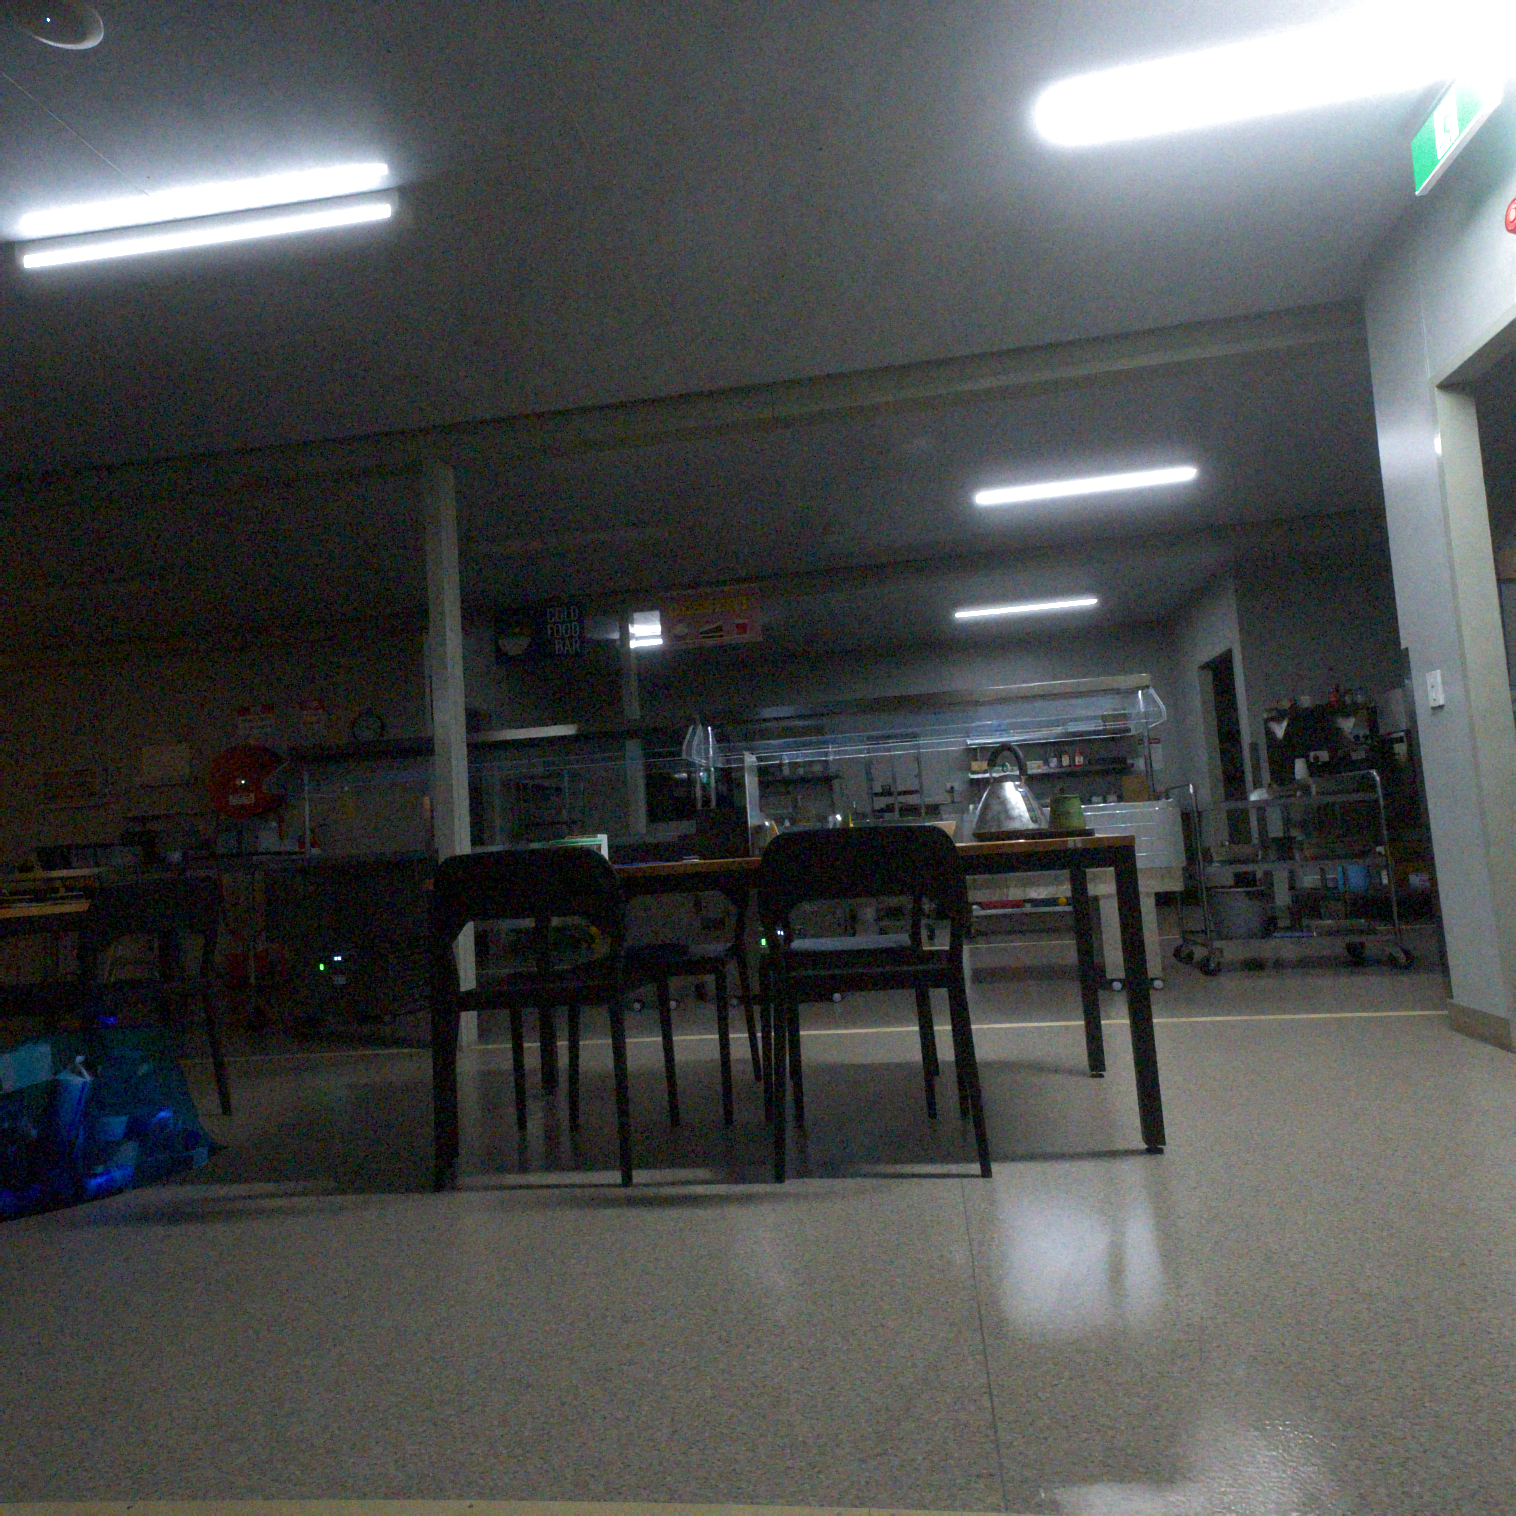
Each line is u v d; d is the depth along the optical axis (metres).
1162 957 5.797
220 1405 1.543
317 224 2.986
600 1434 1.382
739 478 5.365
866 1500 1.210
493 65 2.533
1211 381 4.602
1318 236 3.529
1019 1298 1.692
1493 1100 2.673
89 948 3.075
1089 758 9.902
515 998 2.521
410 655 7.770
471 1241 2.113
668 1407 1.435
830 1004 4.853
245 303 3.489
